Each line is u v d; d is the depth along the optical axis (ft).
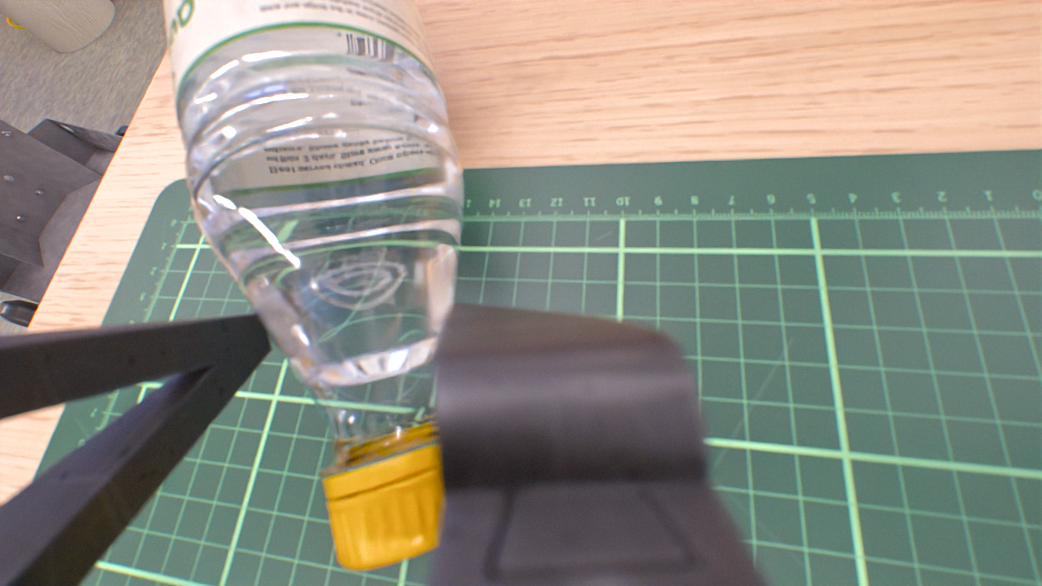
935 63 0.427
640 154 0.458
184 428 0.273
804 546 0.309
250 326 0.333
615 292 0.402
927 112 0.411
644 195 0.431
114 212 0.593
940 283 0.350
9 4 4.848
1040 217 0.352
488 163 0.495
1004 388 0.318
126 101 4.836
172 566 0.396
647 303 0.393
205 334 0.290
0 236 3.386
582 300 0.406
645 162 0.444
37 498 0.219
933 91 0.418
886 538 0.301
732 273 0.387
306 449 0.409
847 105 0.430
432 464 0.277
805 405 0.339
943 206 0.370
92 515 0.219
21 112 5.188
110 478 0.227
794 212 0.395
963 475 0.305
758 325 0.367
